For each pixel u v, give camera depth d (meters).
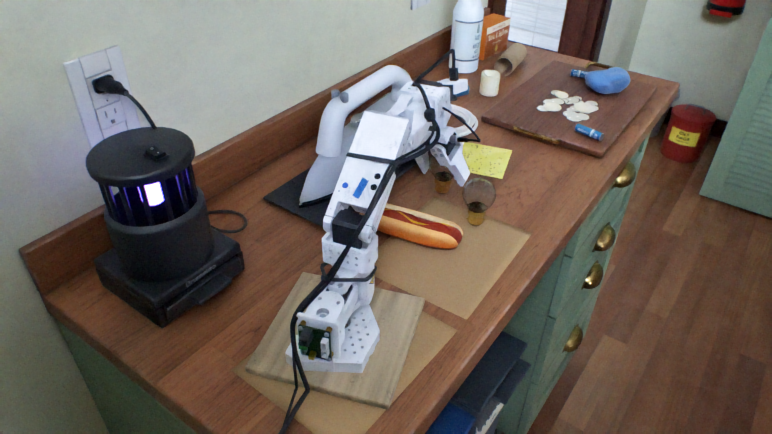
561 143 1.005
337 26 0.994
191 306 0.681
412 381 0.609
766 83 2.128
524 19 3.218
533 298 1.184
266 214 0.843
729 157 2.323
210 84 0.816
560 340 1.342
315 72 0.991
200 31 0.769
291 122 0.963
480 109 1.122
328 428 0.564
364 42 1.073
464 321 0.678
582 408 1.629
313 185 0.833
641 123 1.082
